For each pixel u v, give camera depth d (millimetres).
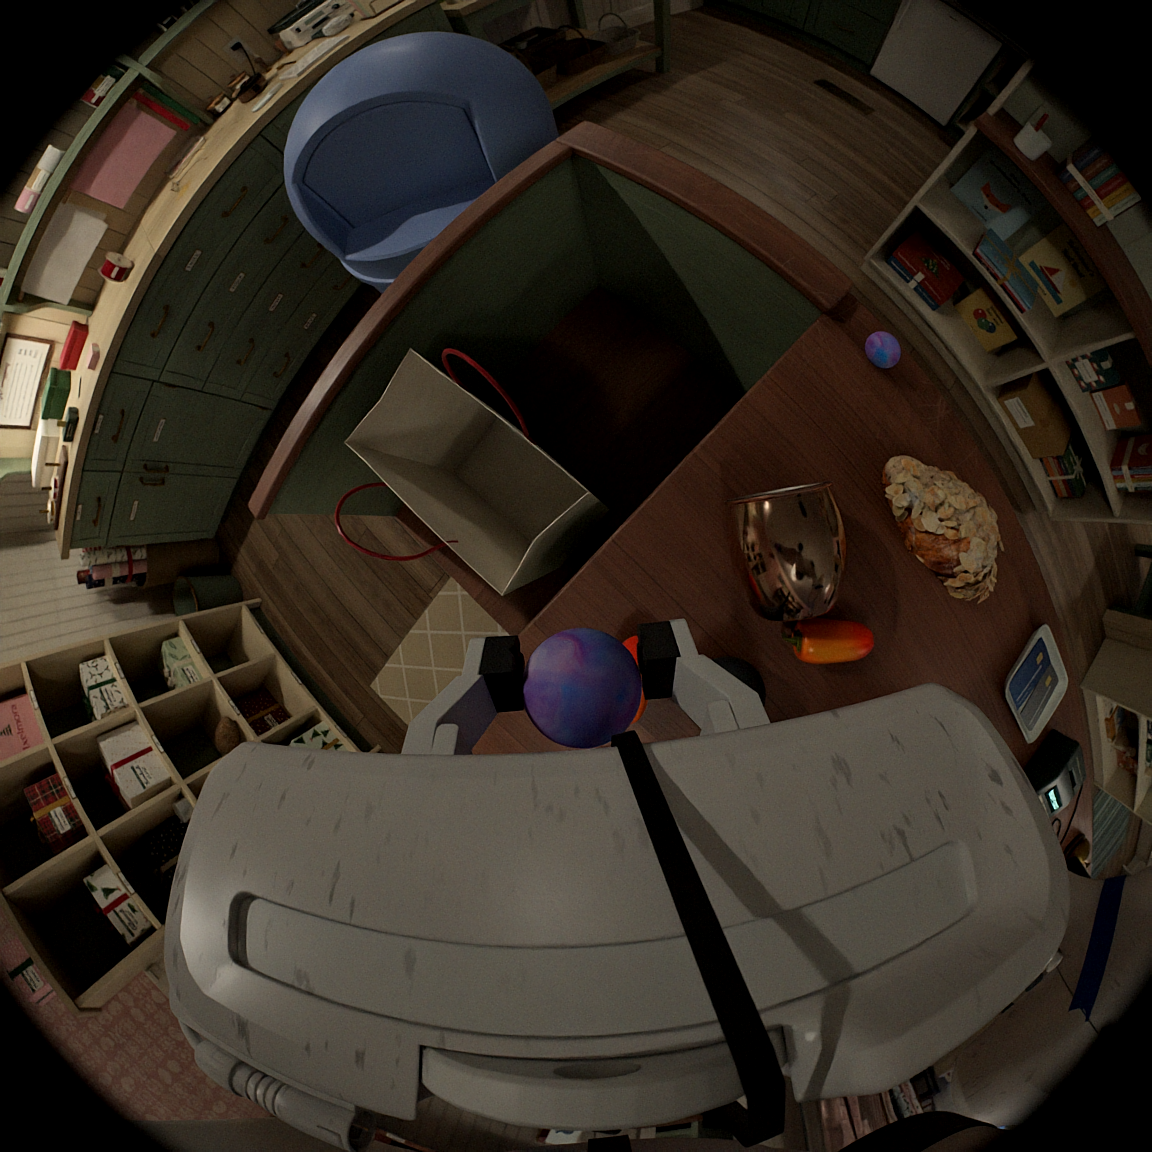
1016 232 393
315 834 60
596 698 100
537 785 69
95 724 565
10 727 299
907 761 59
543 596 691
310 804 65
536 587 691
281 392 1248
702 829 59
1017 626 280
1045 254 342
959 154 297
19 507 574
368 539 1388
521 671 122
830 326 282
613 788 67
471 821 64
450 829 62
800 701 336
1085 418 496
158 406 782
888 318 978
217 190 432
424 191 395
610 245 449
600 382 626
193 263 554
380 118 234
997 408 849
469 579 708
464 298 409
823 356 289
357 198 368
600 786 68
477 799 67
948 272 719
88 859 355
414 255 442
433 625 1388
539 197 333
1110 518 535
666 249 377
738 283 345
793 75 736
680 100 908
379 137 265
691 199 267
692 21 703
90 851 362
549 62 716
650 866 55
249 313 860
